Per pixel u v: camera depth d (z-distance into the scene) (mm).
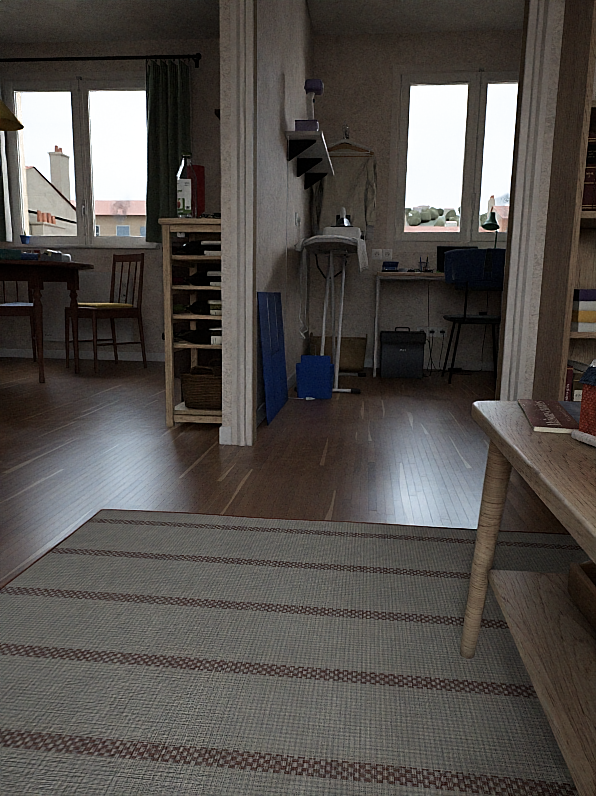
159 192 4929
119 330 5137
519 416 832
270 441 2466
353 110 4738
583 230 2123
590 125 1999
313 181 4343
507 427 761
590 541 431
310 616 1126
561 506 496
